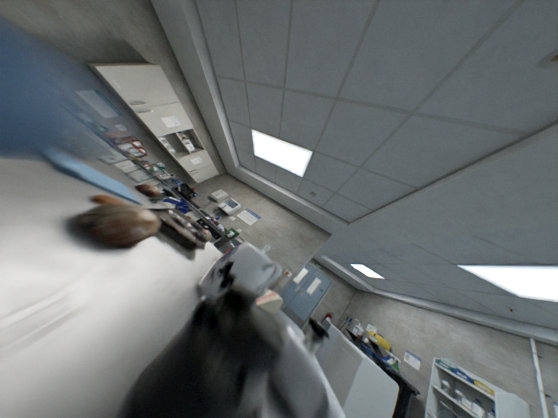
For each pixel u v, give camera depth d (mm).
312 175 1944
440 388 1632
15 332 74
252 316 102
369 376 1341
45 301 93
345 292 4414
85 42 1263
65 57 1250
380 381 1345
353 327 3409
